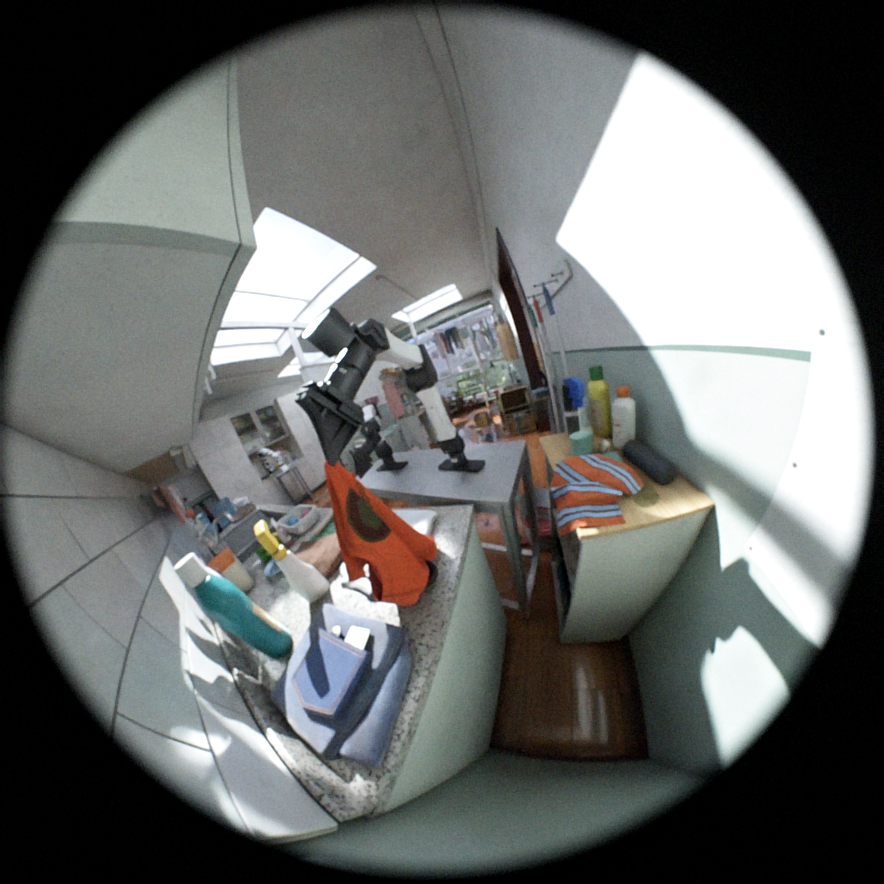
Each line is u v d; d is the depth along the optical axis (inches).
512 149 11.90
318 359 172.23
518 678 19.13
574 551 19.37
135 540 5.76
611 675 12.94
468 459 30.30
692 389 8.11
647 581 11.20
